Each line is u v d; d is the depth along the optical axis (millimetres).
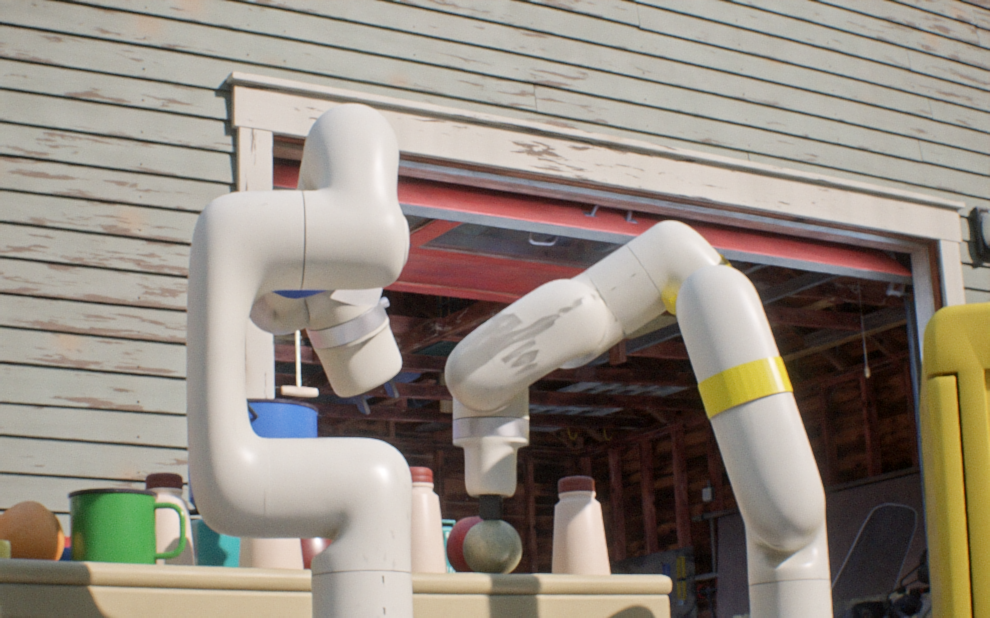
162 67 4316
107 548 1512
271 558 1540
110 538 1515
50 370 3977
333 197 1336
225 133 4372
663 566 12130
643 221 5319
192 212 4275
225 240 1303
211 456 1282
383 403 11414
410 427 12703
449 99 4779
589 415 12385
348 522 1296
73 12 4219
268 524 1293
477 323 8475
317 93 4503
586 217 5167
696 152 5152
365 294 1582
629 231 5182
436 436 12693
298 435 1878
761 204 5275
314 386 9892
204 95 4366
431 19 4807
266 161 4387
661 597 1734
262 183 4366
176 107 4308
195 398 1295
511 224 4940
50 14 4181
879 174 5637
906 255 5897
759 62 5466
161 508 1556
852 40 5737
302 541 1635
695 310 1570
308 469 1295
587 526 1747
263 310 1533
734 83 5380
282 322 1540
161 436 4082
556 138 4905
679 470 12216
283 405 1872
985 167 5957
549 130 4872
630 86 5143
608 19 5163
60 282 4036
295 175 4670
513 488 1696
